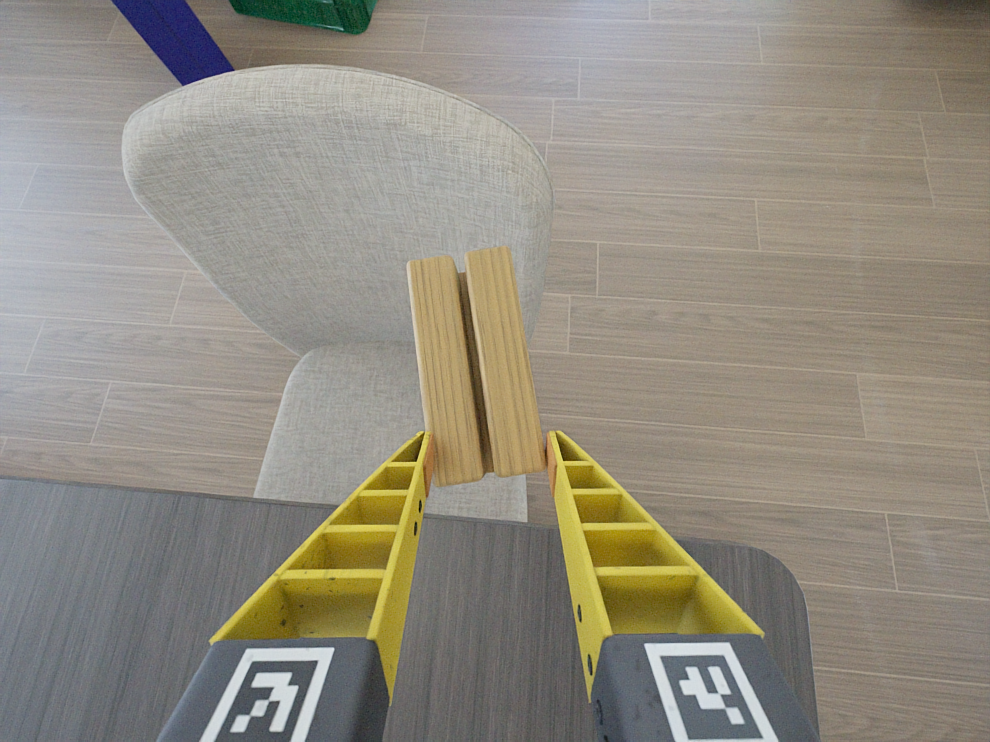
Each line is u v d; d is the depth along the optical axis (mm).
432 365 169
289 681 77
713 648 83
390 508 130
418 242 470
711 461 1076
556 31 1467
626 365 1148
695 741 70
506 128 358
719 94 1375
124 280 1266
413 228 454
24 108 1453
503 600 336
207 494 383
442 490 627
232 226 456
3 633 341
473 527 351
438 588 340
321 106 347
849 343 1145
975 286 1176
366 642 84
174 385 1174
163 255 1284
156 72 1476
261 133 366
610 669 81
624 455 1087
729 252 1227
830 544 1017
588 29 1465
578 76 1413
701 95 1376
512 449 161
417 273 176
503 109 1387
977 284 1177
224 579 347
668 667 80
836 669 950
